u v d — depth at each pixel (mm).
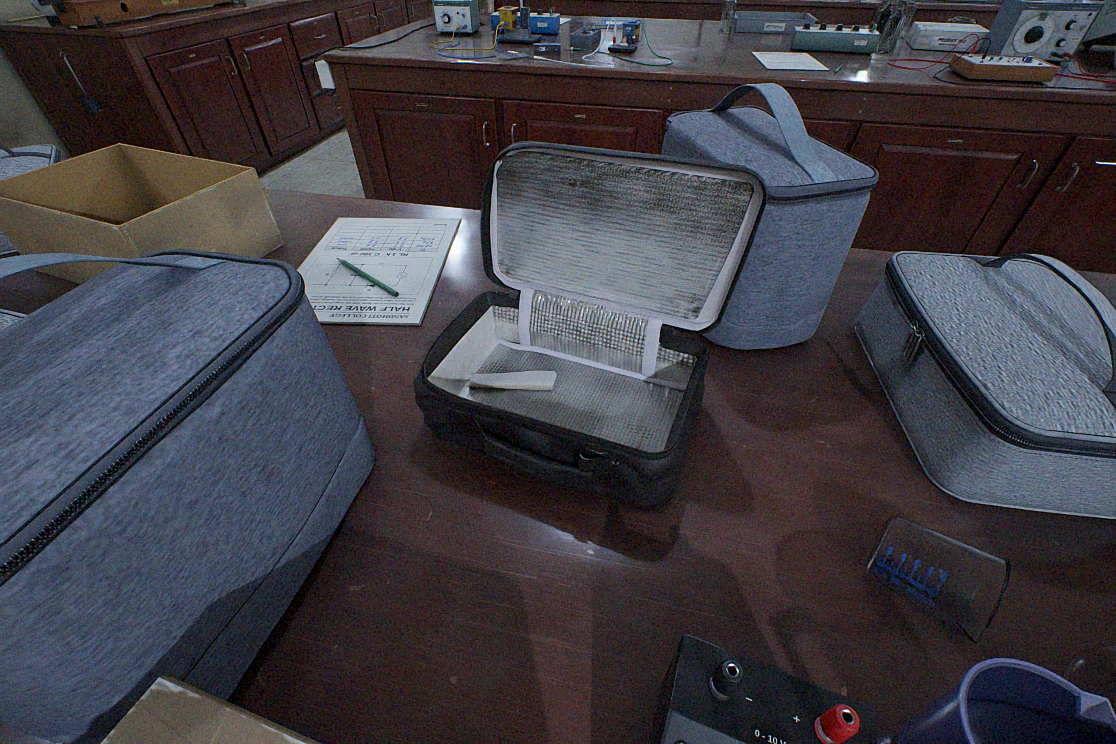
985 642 357
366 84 1964
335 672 341
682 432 407
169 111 2626
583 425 499
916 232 1868
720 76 1675
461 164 2080
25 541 203
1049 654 351
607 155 435
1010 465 404
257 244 745
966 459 423
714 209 434
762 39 2168
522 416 423
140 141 2716
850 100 1656
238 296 317
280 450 332
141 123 2641
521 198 501
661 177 434
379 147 2110
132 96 2548
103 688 252
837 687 336
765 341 583
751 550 408
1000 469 409
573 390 536
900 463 474
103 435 238
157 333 284
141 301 308
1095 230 1738
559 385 543
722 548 409
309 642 355
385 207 893
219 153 2933
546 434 427
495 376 546
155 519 253
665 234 465
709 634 360
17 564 203
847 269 738
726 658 272
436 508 436
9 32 2464
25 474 217
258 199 728
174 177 784
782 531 421
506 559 402
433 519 428
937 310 488
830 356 591
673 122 608
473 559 402
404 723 320
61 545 216
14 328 296
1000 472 410
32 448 225
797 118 497
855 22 3237
